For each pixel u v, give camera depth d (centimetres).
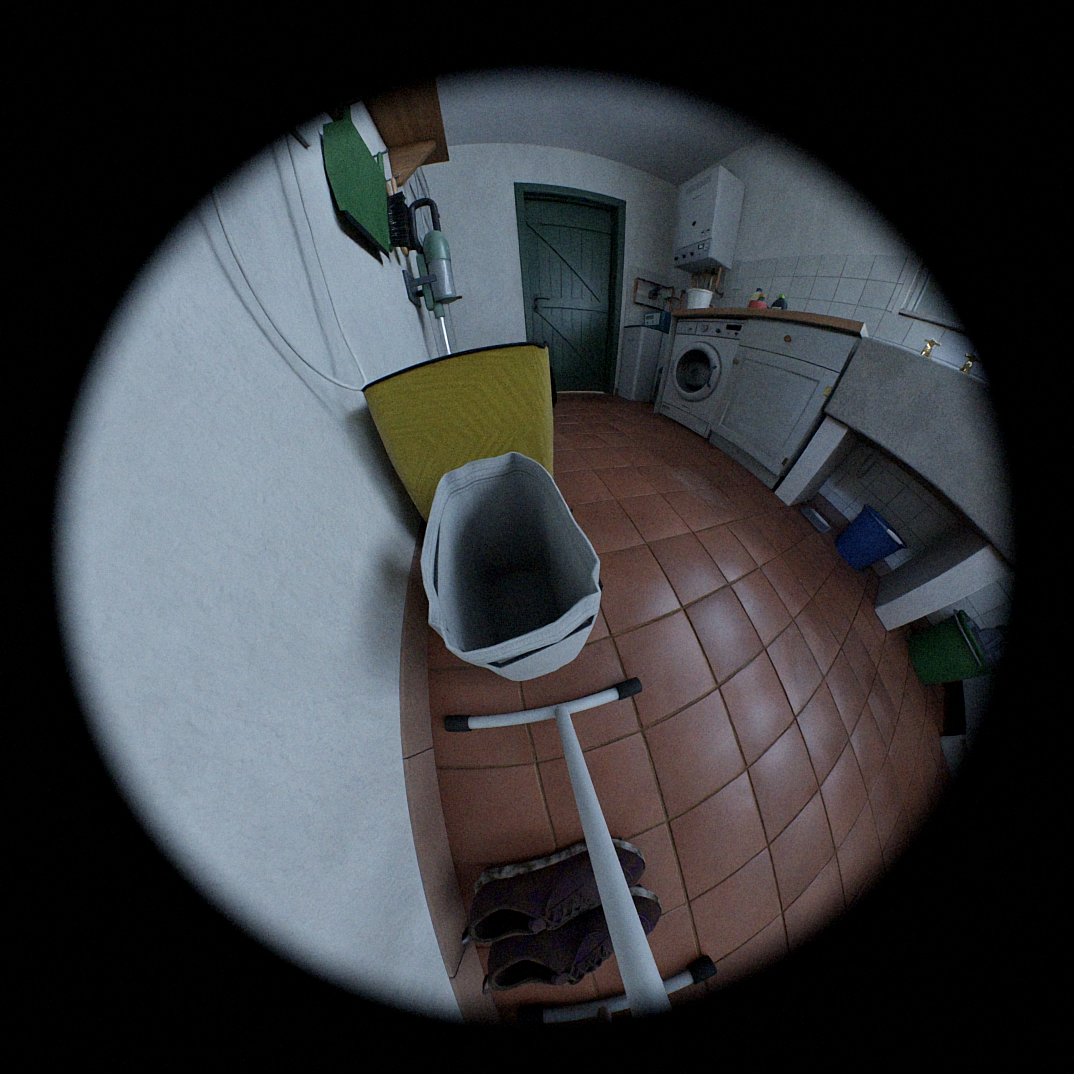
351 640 18.6
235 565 6.3
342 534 21.0
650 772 19.0
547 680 32.3
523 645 11.1
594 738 24.7
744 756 15.4
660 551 48.3
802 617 28.2
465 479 23.8
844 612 23.1
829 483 47.3
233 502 6.2
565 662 22.7
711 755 17.9
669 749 20.9
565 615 10.8
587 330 135.6
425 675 31.9
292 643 10.4
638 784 18.0
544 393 25.2
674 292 83.9
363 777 10.1
